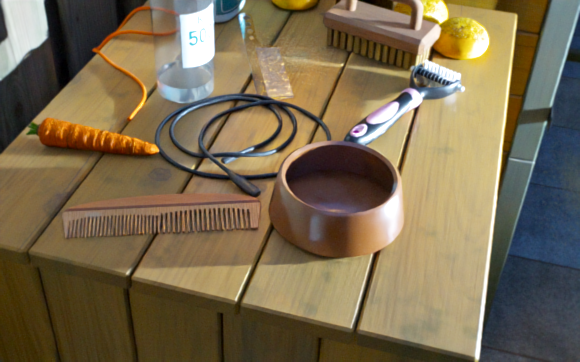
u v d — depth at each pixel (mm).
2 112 965
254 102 899
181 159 822
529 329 1689
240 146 844
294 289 683
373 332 647
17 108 996
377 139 861
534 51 1227
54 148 831
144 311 745
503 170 1388
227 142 849
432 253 723
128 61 975
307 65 981
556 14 1167
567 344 1660
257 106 905
